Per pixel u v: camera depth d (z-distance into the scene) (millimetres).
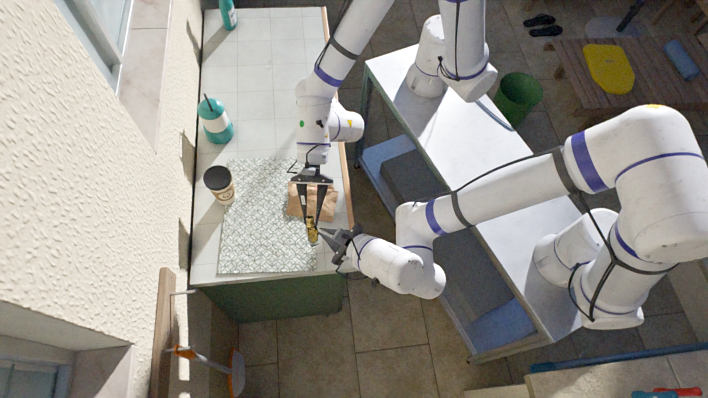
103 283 810
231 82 1716
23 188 604
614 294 992
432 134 1675
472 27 1198
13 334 705
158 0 1416
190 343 1323
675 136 684
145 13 1384
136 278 961
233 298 1605
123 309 884
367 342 2135
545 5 3471
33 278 609
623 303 1035
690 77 2681
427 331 2184
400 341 2150
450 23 1188
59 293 668
